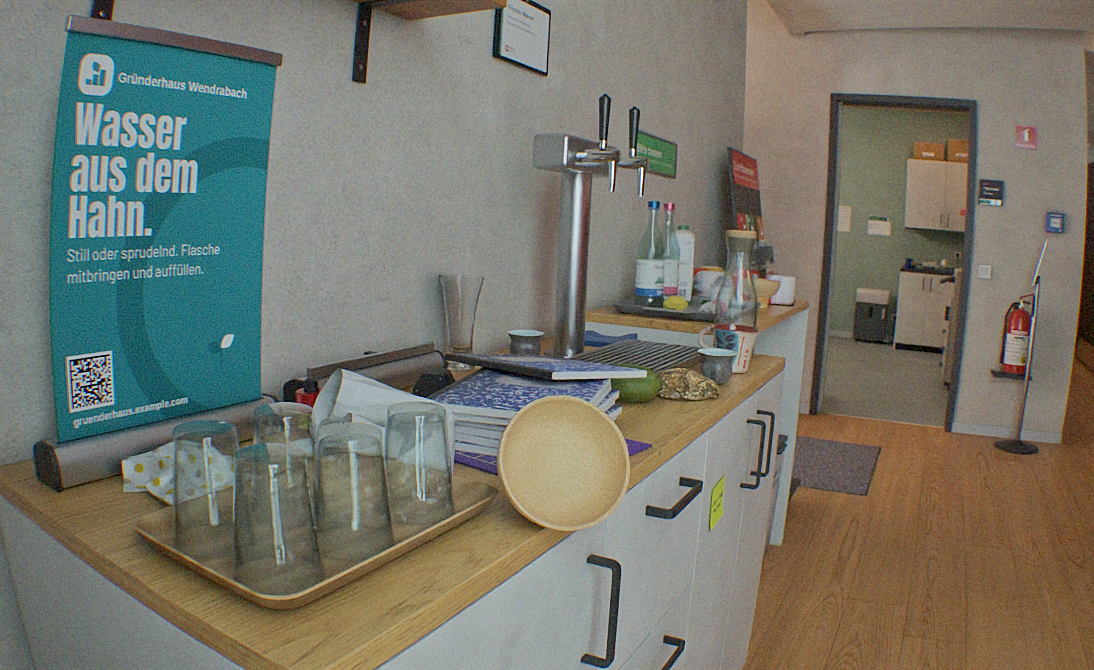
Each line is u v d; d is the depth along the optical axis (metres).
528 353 1.483
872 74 4.467
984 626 2.032
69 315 0.651
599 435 0.743
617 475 0.725
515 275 1.668
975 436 4.340
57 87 0.694
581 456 0.749
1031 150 4.059
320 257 1.133
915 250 8.250
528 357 1.214
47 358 0.727
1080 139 3.897
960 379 4.403
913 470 3.678
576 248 1.539
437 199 1.386
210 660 0.464
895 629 2.075
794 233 4.808
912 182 7.908
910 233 8.257
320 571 0.552
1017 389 4.236
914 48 4.322
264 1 0.956
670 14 2.370
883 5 3.762
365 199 1.211
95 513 0.601
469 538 0.654
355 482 0.759
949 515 3.024
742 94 3.250
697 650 1.293
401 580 0.562
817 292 4.777
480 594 0.592
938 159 7.774
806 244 4.780
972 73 4.173
